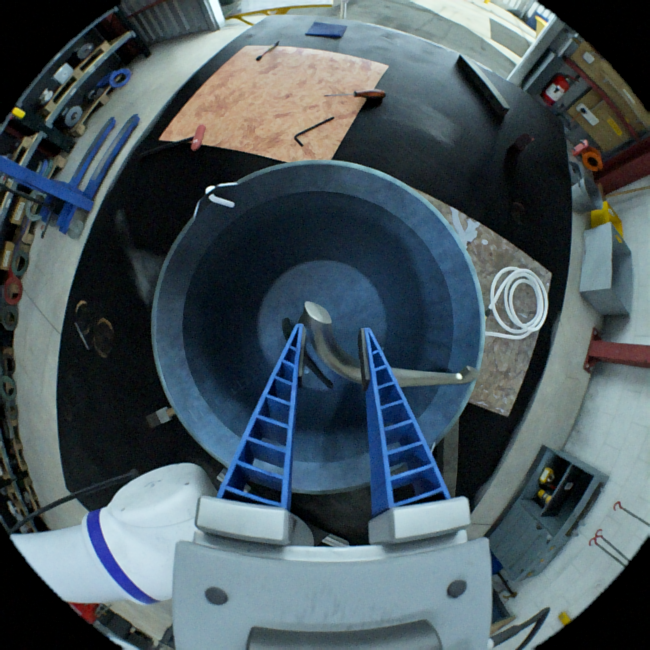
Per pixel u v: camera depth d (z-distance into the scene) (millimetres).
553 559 745
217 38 1359
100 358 474
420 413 270
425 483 85
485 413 469
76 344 474
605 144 949
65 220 1157
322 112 465
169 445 473
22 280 1387
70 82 659
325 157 466
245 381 366
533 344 466
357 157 468
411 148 467
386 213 271
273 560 51
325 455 282
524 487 1307
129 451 474
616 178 1035
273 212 292
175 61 1363
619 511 466
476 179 466
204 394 276
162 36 1269
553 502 999
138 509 185
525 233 466
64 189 978
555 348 1362
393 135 467
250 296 418
